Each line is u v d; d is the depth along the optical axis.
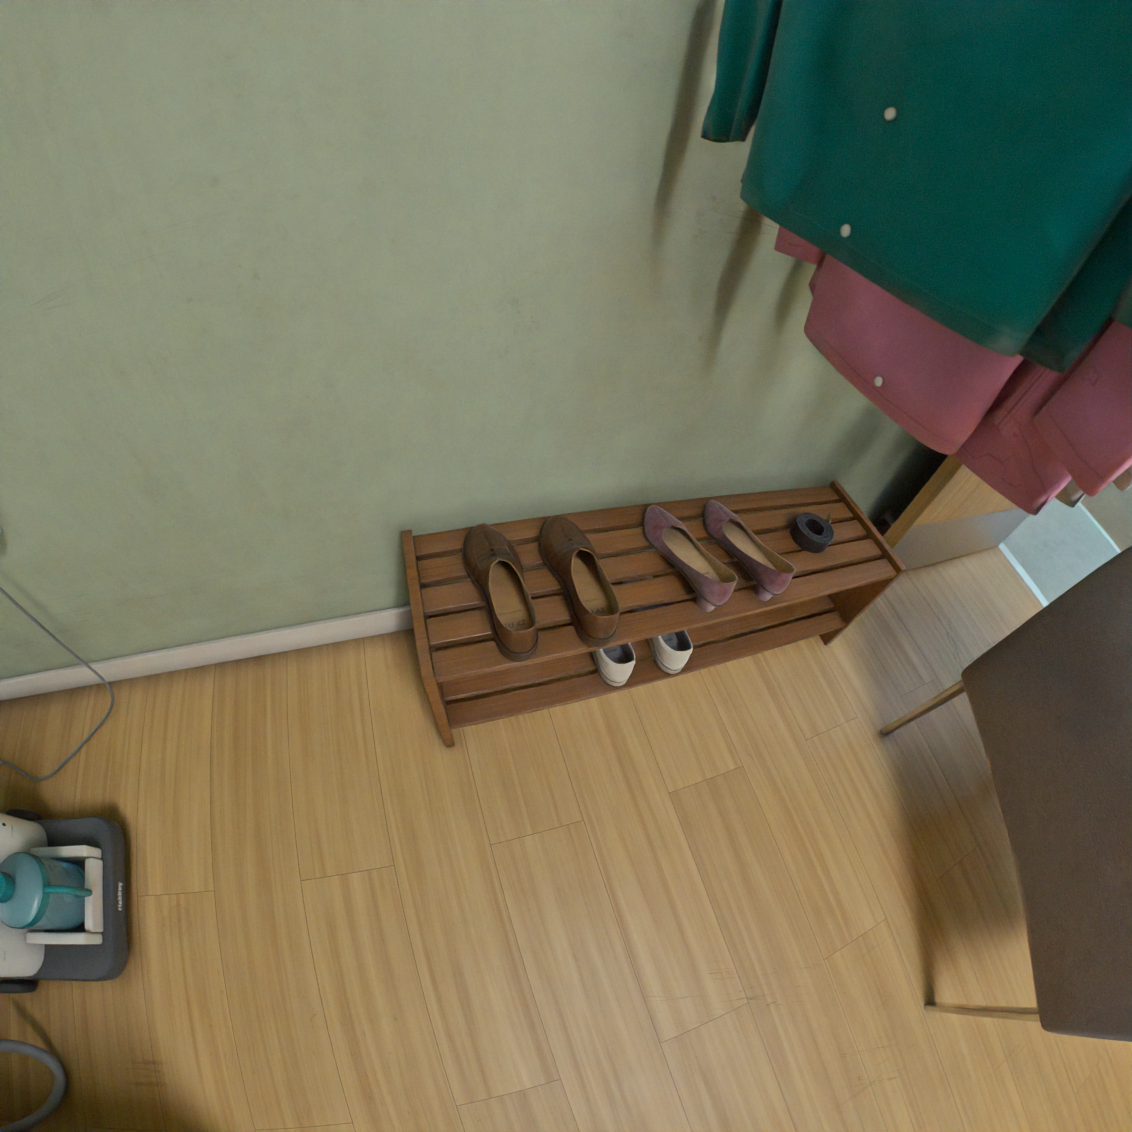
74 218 0.262
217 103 0.248
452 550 0.786
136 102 0.213
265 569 0.765
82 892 0.471
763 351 0.696
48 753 0.706
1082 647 0.511
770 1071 0.575
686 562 0.800
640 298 0.572
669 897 0.769
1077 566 1.610
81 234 0.277
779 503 0.966
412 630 1.037
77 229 0.271
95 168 0.238
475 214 0.430
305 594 0.853
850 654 1.140
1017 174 0.143
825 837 0.854
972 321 0.211
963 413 0.314
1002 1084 0.499
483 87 0.319
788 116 0.260
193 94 0.232
